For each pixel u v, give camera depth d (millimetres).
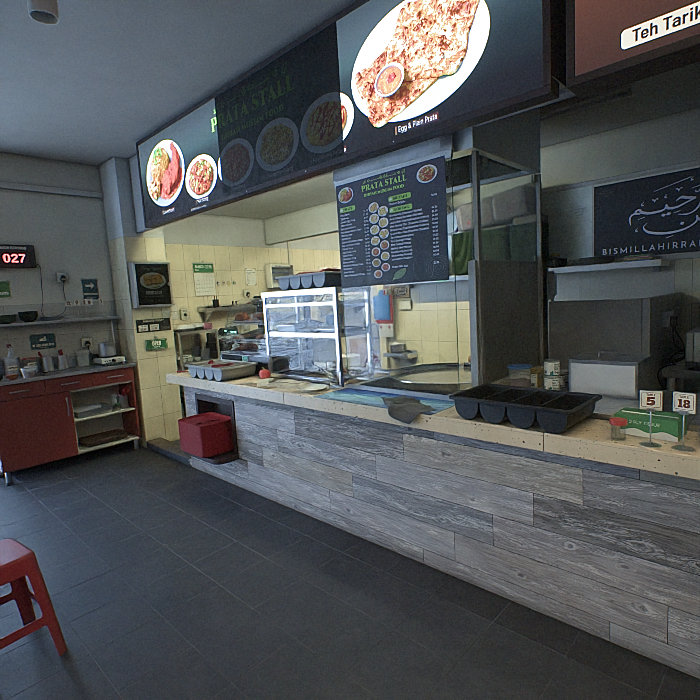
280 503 3265
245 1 2246
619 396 2151
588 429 1785
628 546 1755
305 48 2534
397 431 2456
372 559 2516
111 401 4736
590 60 1626
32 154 4218
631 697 1594
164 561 2618
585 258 3286
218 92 3113
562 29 1772
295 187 4483
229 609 2175
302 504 3094
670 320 2738
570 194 3584
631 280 3359
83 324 4637
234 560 2586
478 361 2315
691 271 3115
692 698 1577
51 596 2357
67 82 2934
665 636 1707
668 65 1554
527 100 1779
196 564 2568
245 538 2819
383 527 2613
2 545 1981
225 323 5790
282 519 3037
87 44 2529
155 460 4350
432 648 1865
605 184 3400
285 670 1798
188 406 4020
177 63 2783
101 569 2574
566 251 3655
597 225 3471
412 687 1687
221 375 3328
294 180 2773
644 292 3313
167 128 3636
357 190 2618
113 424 4860
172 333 4890
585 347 2765
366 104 2302
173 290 5293
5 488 3868
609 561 1808
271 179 2864
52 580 2496
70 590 2398
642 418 1662
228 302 5810
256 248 6081
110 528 3051
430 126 2070
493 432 1921
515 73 1799
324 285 2961
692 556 1618
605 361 2171
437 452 2298
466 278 3892
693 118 3009
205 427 3482
